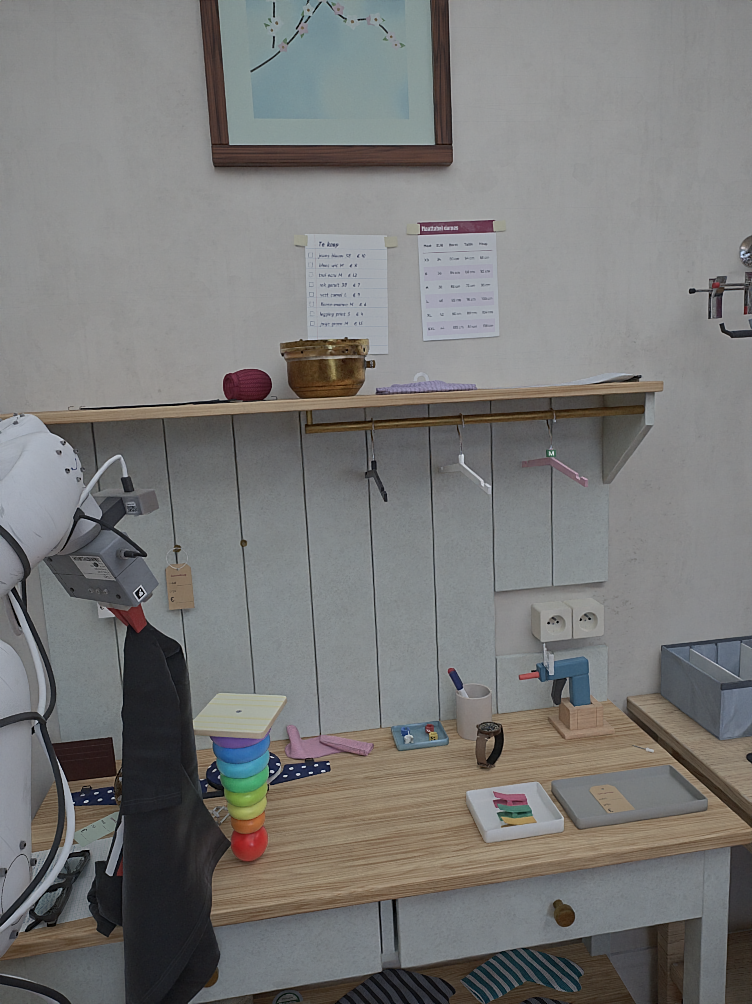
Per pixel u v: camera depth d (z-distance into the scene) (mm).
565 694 1421
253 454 1250
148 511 795
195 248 1197
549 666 1267
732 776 1150
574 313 1316
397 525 1311
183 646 1285
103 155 1153
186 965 879
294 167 1201
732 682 1249
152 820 837
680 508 1413
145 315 1201
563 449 1338
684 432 1388
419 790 1154
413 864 977
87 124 1142
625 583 1420
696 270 1340
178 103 1158
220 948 941
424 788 1159
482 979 1422
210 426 1231
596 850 987
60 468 618
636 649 1448
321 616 1316
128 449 1216
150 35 1136
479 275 1276
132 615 811
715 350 1371
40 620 1254
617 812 1038
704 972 1069
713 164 1313
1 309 1165
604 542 1382
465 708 1299
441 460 1305
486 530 1340
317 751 1289
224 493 1253
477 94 1228
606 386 1149
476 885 959
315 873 969
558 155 1266
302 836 1050
